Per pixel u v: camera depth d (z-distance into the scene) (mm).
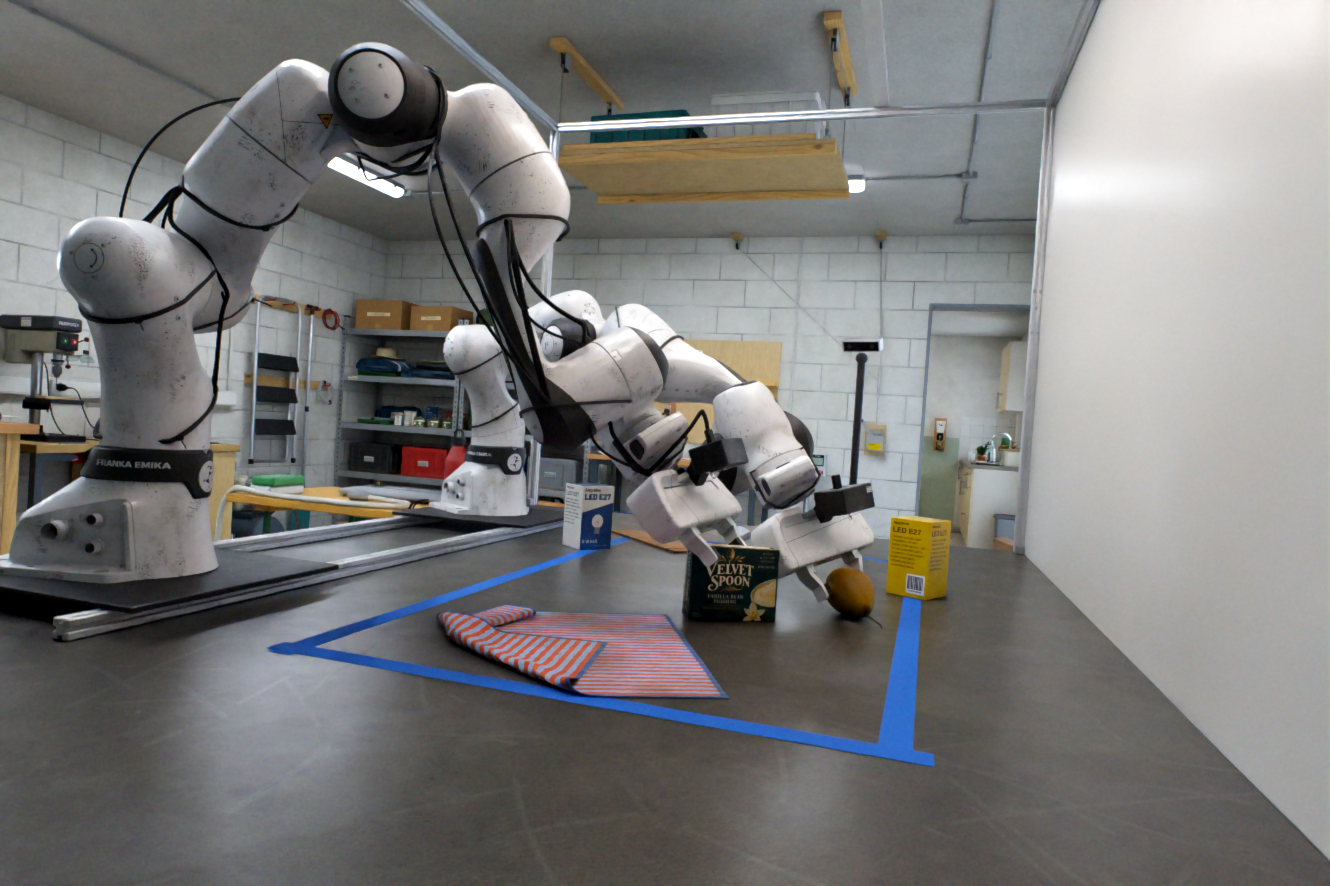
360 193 5607
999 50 3016
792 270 6037
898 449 5800
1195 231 806
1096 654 950
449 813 471
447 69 3497
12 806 447
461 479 1702
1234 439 671
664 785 527
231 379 5628
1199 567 731
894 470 5808
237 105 911
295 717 601
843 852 456
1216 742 664
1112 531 1052
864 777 560
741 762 572
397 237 6952
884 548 1776
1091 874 450
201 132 4537
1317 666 512
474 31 3135
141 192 4907
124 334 876
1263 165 651
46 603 873
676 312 6310
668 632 917
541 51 3268
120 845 416
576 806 490
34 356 4179
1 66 3783
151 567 901
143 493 903
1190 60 861
